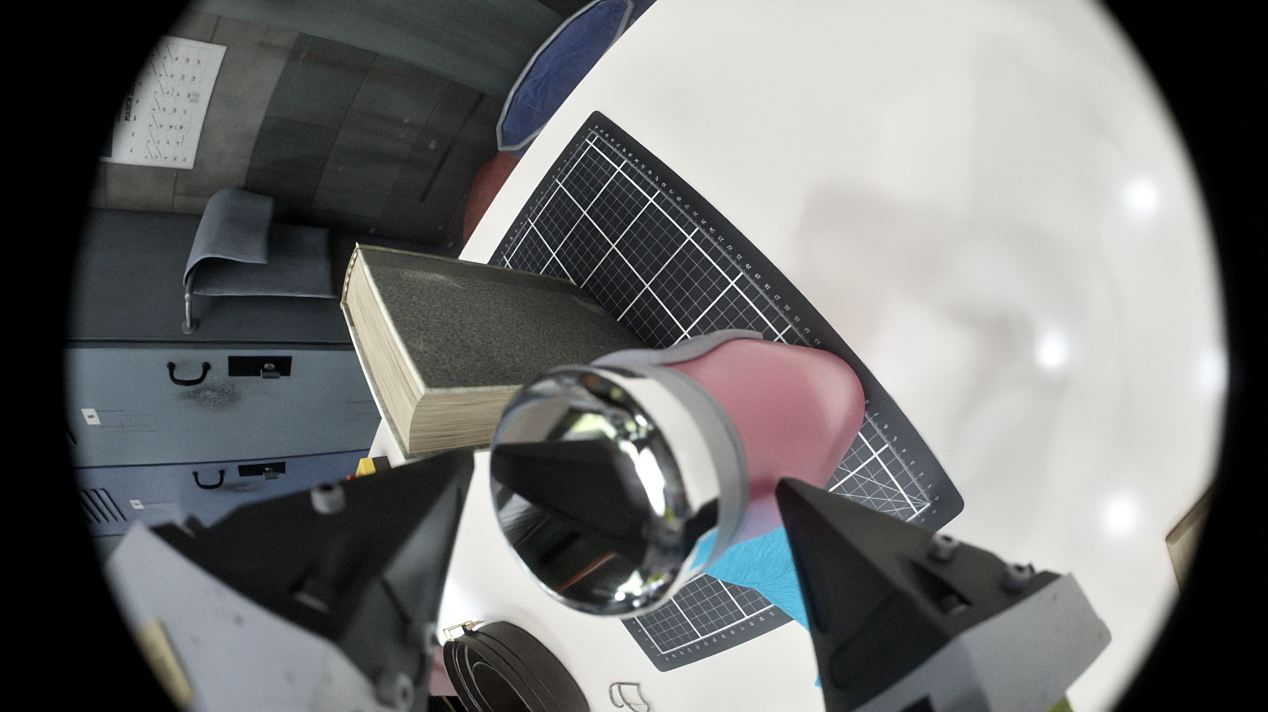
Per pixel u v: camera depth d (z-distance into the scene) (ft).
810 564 0.259
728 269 0.964
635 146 1.109
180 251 1.440
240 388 1.780
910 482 0.730
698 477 0.229
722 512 0.248
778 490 0.326
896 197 0.747
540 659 1.279
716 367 0.366
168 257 1.326
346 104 2.173
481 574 1.563
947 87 0.635
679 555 0.216
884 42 0.704
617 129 1.146
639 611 0.230
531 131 2.009
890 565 0.189
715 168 0.985
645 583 0.219
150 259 1.171
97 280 0.729
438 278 0.770
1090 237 0.469
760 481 0.304
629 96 1.134
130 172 0.900
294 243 2.273
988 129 0.595
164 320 1.180
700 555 0.232
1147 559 0.310
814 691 0.805
